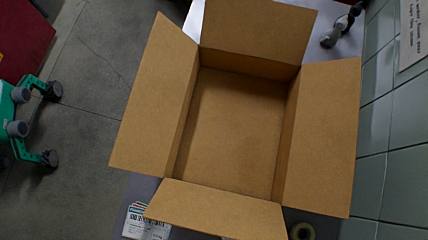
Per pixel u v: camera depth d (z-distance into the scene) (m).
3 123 1.142
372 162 0.569
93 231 1.347
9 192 1.404
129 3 1.719
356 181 0.617
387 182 0.493
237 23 0.562
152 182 0.630
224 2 0.544
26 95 1.231
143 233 0.593
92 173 1.428
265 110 0.668
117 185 1.409
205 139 0.651
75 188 1.408
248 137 0.650
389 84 0.575
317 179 0.475
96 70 1.592
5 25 1.216
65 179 1.421
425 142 0.415
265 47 0.578
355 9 0.629
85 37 1.657
